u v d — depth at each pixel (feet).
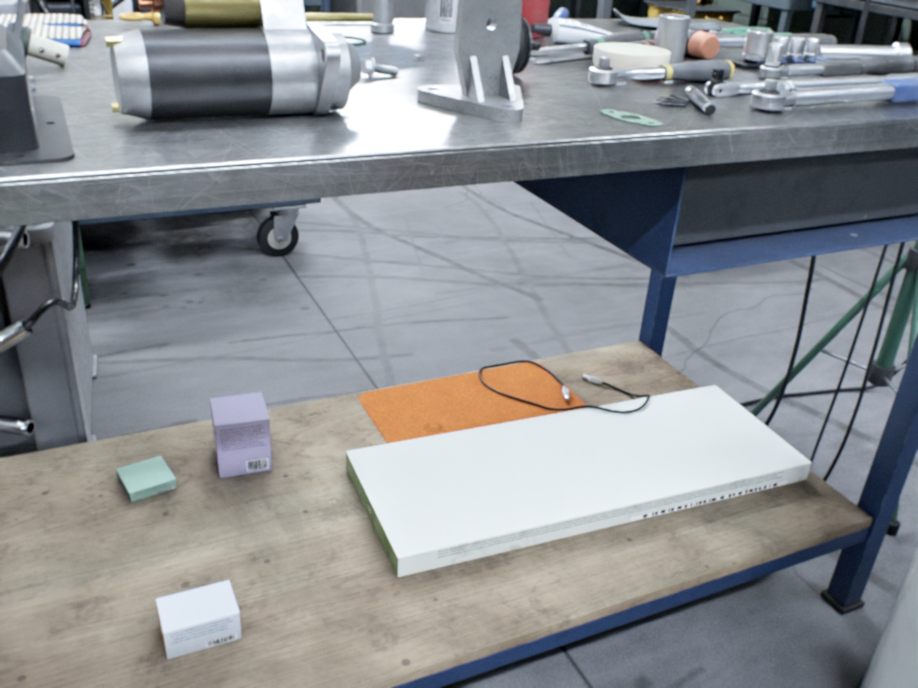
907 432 4.169
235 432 4.307
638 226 3.178
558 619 3.686
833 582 4.750
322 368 6.748
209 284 7.988
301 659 3.415
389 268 8.564
